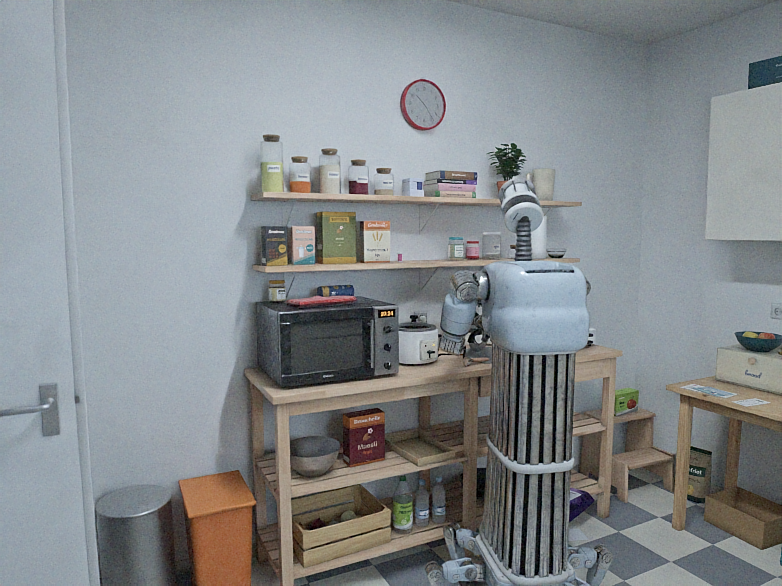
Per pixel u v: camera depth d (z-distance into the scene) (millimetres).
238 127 2395
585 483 3004
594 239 3372
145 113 2229
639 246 3552
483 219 3000
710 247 3134
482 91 2923
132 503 2099
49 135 1424
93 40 2122
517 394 1921
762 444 2921
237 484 2338
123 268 2247
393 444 2578
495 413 2057
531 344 1826
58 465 1503
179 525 2439
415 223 2819
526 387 1873
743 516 2695
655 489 3273
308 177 2394
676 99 3272
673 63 3275
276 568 2243
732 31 2947
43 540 1501
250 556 2230
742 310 2987
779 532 2652
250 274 2477
